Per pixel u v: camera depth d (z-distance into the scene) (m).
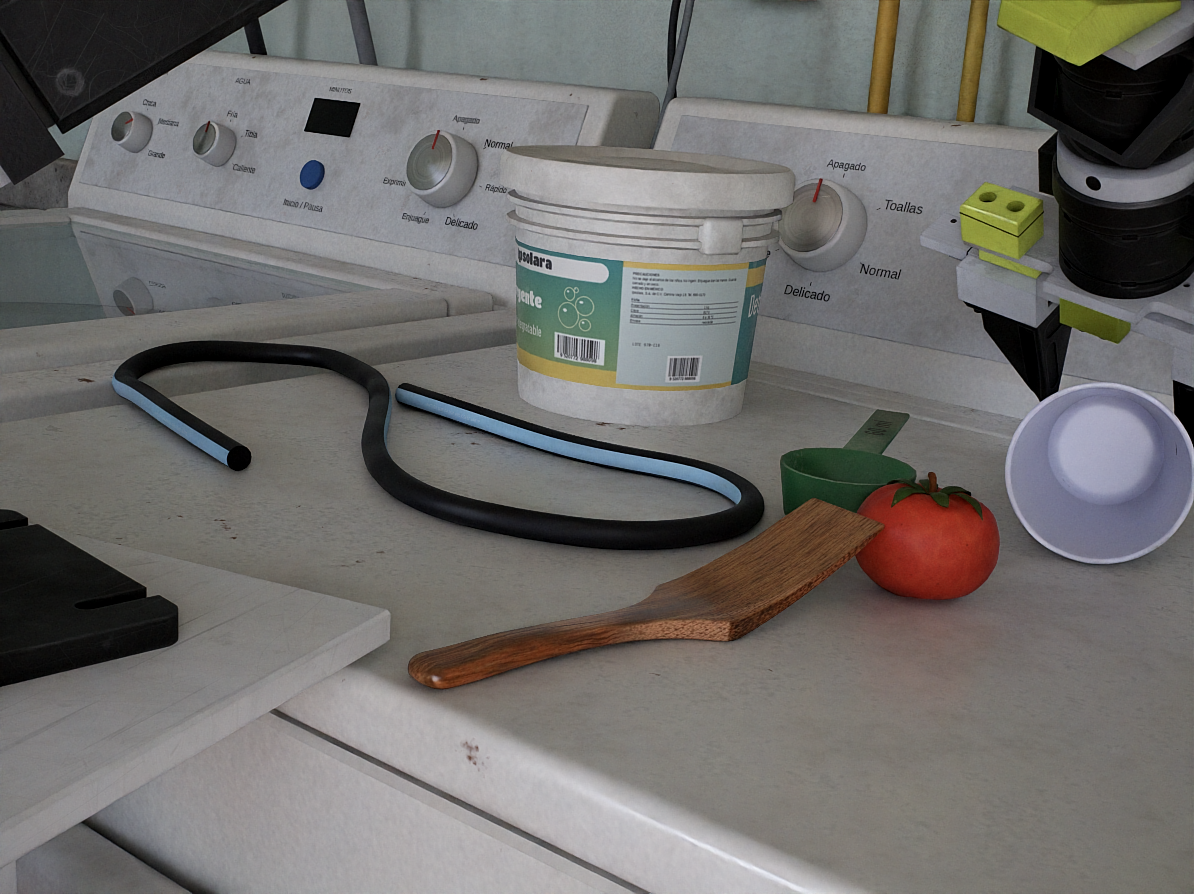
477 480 0.749
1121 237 0.631
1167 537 0.671
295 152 1.392
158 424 0.809
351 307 1.108
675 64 1.190
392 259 1.295
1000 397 0.966
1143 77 0.574
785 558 0.604
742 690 0.526
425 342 1.096
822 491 0.688
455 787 0.494
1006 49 1.173
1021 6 0.568
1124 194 0.615
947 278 0.998
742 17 1.316
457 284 1.251
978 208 0.684
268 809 0.563
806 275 1.059
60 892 0.601
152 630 0.476
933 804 0.455
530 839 0.483
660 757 0.473
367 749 0.520
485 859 0.492
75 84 0.419
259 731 0.559
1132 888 0.416
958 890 0.409
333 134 1.365
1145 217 0.619
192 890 0.604
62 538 0.542
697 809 0.442
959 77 1.200
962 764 0.482
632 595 0.609
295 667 0.476
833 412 0.942
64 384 0.884
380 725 0.512
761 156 1.102
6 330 0.952
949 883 0.412
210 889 0.595
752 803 0.448
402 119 1.322
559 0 1.439
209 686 0.455
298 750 0.546
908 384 1.006
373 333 1.083
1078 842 0.438
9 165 0.414
